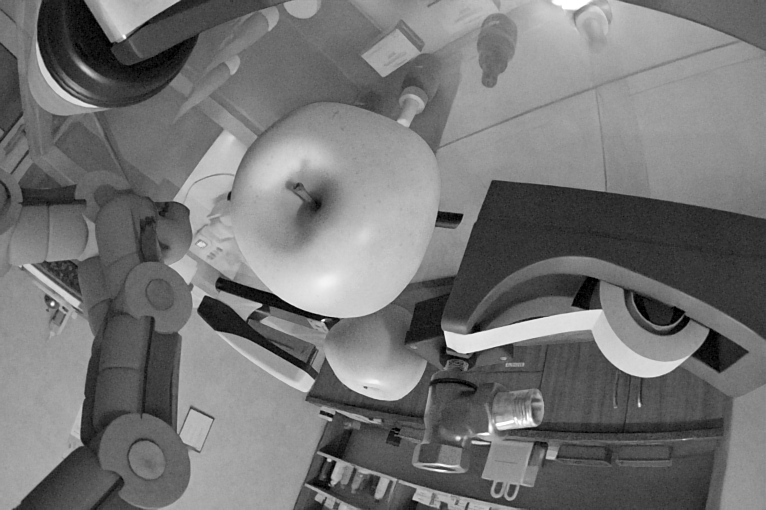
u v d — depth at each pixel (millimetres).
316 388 2458
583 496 1321
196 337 2080
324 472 2286
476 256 144
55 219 60
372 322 282
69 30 77
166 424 50
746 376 104
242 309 389
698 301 106
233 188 136
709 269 108
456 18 495
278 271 125
